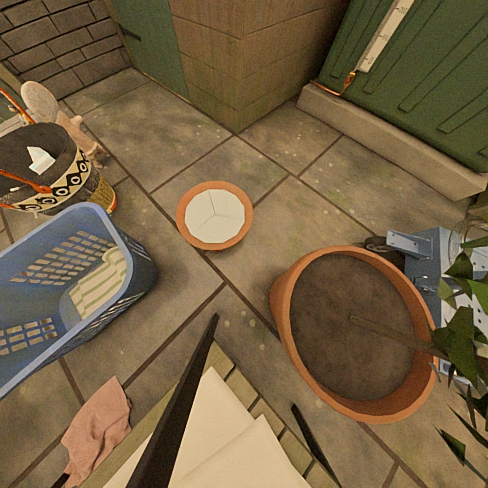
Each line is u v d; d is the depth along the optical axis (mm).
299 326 318
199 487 250
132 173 802
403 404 253
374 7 539
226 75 669
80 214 444
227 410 291
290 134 906
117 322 555
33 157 524
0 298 423
